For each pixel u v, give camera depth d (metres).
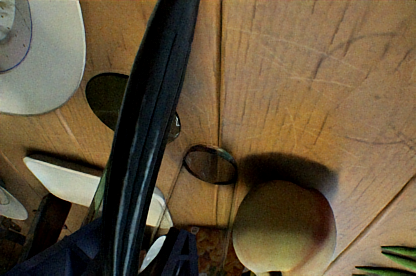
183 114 0.262
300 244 0.245
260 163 0.285
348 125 0.219
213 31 0.193
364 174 0.255
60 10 0.180
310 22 0.170
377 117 0.206
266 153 0.271
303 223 0.249
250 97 0.226
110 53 0.231
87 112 0.300
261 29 0.182
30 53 0.225
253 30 0.184
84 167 0.385
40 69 0.233
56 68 0.223
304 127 0.234
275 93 0.217
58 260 0.053
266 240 0.249
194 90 0.237
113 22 0.208
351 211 0.303
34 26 0.202
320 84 0.200
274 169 0.286
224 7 0.179
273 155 0.270
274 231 0.249
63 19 0.184
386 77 0.181
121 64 0.237
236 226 0.272
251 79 0.213
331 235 0.252
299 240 0.245
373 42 0.167
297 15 0.169
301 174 0.280
